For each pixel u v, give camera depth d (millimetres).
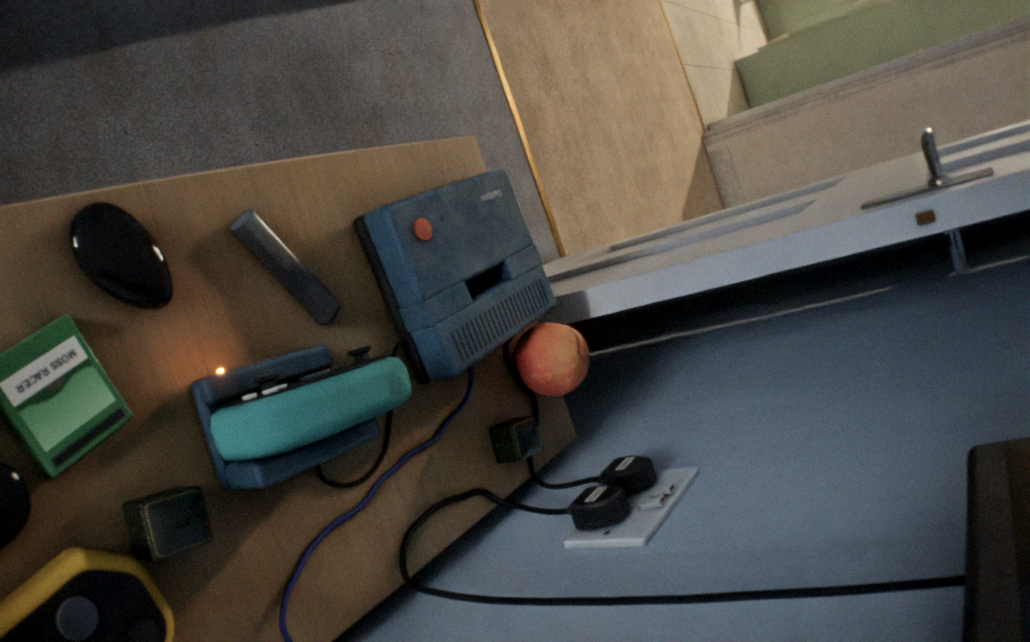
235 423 440
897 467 578
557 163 2134
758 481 657
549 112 2165
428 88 1716
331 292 629
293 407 445
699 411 923
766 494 624
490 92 1930
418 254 653
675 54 3248
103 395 433
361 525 598
